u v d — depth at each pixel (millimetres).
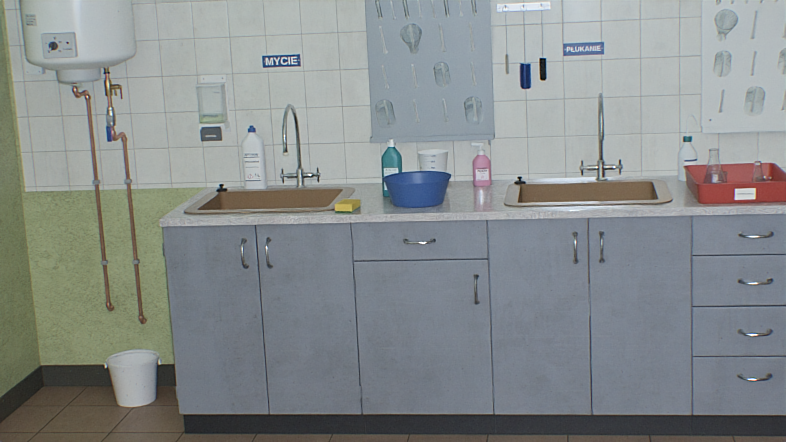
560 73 5081
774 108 4978
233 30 5223
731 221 4499
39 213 5513
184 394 4925
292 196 5185
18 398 5420
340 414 4919
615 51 5033
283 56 5215
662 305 4596
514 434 4840
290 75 5231
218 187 5358
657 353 4637
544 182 5061
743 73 4966
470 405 4777
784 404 4614
